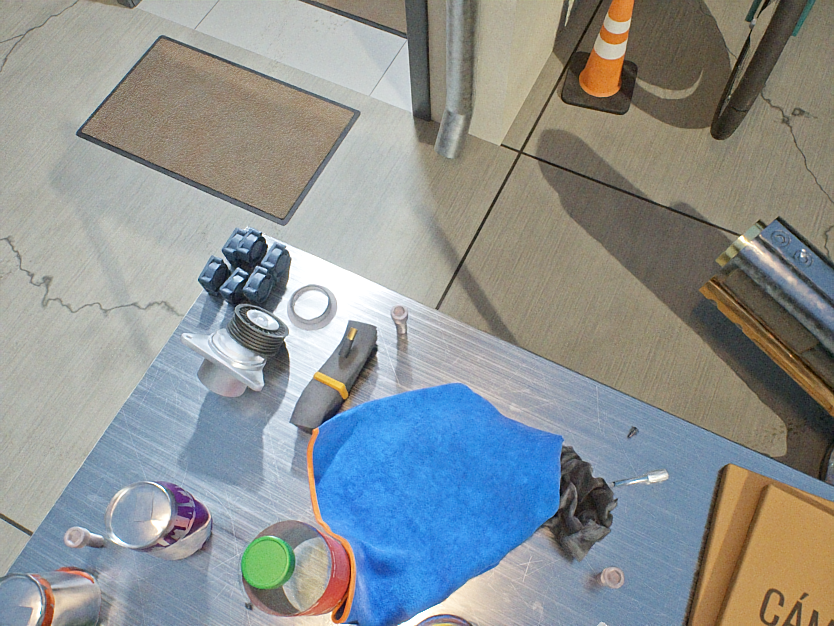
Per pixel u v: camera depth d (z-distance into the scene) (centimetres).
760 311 128.9
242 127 188.3
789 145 182.6
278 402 68.9
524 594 61.0
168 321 165.0
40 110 193.1
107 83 196.7
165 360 71.1
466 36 144.9
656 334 161.0
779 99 189.1
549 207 176.2
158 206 178.8
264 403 68.9
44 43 203.7
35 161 185.7
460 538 61.4
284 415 68.3
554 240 172.1
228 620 60.7
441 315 72.5
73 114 192.2
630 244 171.1
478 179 180.2
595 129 186.2
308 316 72.8
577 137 185.2
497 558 59.9
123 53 201.4
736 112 153.5
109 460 66.8
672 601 60.5
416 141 185.8
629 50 197.7
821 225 172.2
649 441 66.5
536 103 190.4
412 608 58.8
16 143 188.4
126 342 163.0
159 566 62.7
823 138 183.3
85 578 59.9
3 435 154.1
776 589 58.2
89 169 184.2
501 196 177.9
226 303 73.7
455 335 71.5
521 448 62.5
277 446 67.1
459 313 164.3
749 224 172.8
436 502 63.3
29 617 52.1
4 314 166.7
